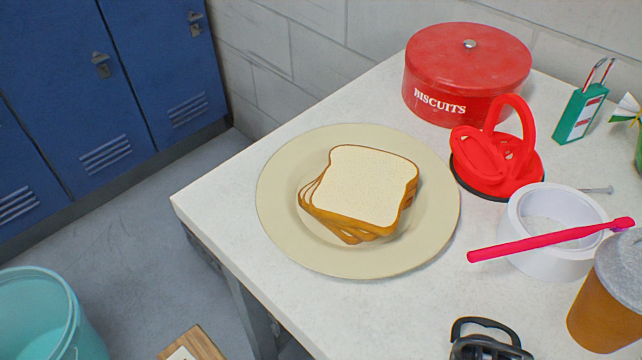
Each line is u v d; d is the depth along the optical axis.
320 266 0.462
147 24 1.251
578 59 0.665
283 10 1.129
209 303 1.266
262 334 0.826
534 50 0.707
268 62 1.318
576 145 0.594
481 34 0.648
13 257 1.397
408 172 0.514
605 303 0.358
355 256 0.472
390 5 0.870
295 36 1.151
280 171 0.559
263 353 0.877
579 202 0.477
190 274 1.332
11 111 1.139
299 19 1.101
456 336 0.405
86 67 1.195
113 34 1.199
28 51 1.076
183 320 1.235
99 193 1.498
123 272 1.346
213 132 1.721
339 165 0.526
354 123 0.610
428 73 0.590
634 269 0.330
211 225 0.528
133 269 1.352
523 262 0.461
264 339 0.845
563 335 0.423
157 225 1.461
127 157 1.440
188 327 1.221
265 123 1.551
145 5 1.219
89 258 1.385
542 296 0.451
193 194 0.562
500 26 0.727
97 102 1.269
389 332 0.432
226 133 1.754
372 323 0.439
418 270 0.476
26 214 1.296
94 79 1.228
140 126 1.413
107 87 1.267
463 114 0.599
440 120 0.619
